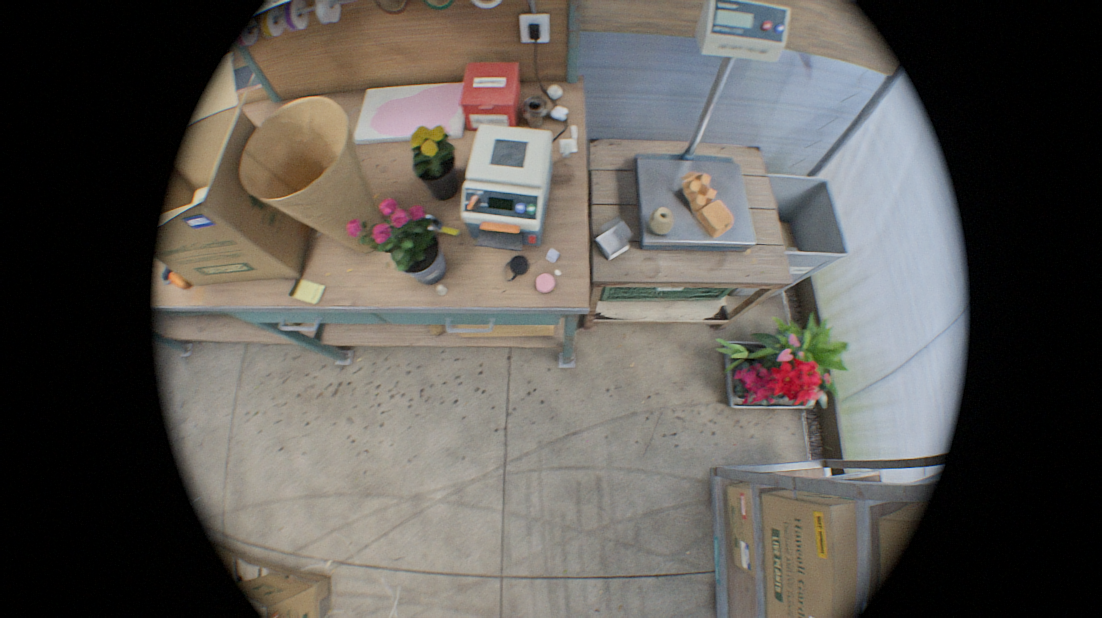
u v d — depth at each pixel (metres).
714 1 0.819
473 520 1.588
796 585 0.895
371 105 1.142
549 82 1.190
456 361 1.809
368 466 1.651
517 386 1.774
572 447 1.689
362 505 1.596
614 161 1.432
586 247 1.000
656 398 1.760
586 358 1.818
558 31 1.023
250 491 1.592
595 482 1.643
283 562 1.498
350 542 1.543
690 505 1.611
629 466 1.664
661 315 1.721
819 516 0.838
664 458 1.675
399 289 0.959
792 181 1.535
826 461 1.450
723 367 1.807
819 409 1.719
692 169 1.324
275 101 1.179
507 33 1.027
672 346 1.839
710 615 1.462
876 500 0.680
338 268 0.977
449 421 1.721
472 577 1.514
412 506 1.602
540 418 1.728
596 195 1.381
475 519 1.590
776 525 1.028
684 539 1.566
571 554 1.549
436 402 1.747
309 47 1.010
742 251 1.295
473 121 1.083
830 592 0.750
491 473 1.652
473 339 1.598
